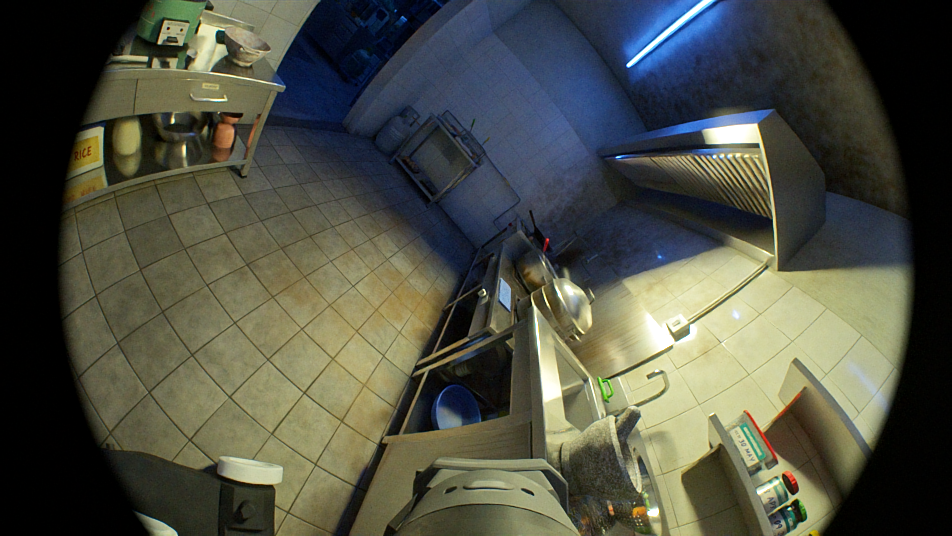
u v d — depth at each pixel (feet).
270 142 3.254
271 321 2.150
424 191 7.785
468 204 9.119
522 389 1.811
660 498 1.323
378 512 1.273
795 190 1.377
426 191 7.787
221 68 1.003
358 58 7.574
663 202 5.668
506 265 5.250
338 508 1.443
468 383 3.868
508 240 6.505
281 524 0.890
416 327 4.419
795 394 0.812
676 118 4.829
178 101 0.751
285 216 3.034
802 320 1.251
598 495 0.864
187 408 0.844
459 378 3.767
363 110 5.822
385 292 4.248
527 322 2.624
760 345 1.635
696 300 2.942
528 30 5.748
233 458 0.919
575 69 6.190
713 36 1.963
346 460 1.924
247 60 1.280
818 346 0.912
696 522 0.874
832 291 0.958
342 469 1.812
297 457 1.518
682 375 2.313
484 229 9.509
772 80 1.456
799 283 1.488
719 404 1.647
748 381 1.517
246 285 2.042
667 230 4.789
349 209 4.572
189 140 1.342
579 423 2.461
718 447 1.064
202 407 0.988
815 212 1.341
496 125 7.578
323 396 2.222
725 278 2.703
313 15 6.080
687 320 2.780
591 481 0.904
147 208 0.960
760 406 1.214
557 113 7.054
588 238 7.726
